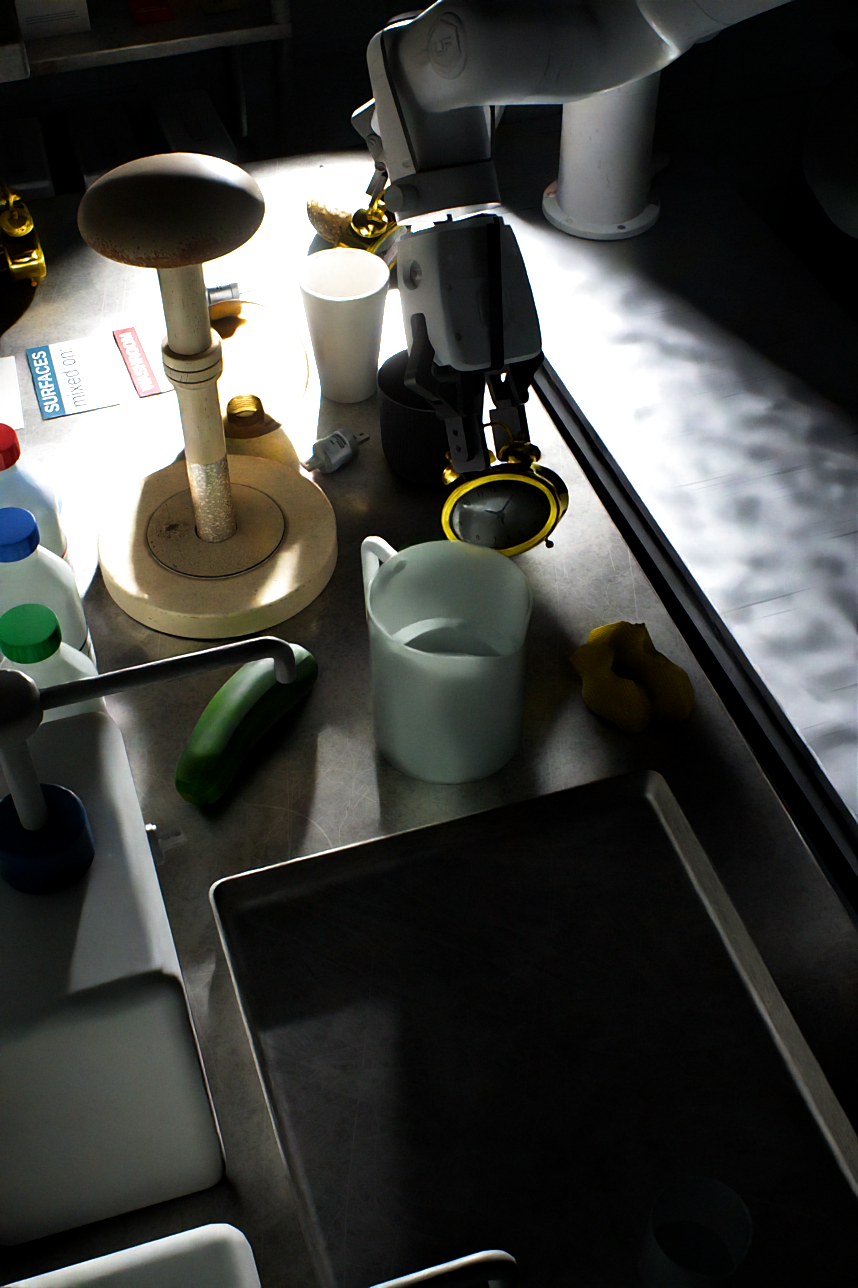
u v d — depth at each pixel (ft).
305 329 4.771
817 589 4.087
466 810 3.514
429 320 3.478
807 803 7.172
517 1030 3.124
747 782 3.565
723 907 3.257
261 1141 2.974
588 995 3.178
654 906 3.324
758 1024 3.129
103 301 4.880
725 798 3.534
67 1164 2.632
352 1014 3.150
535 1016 3.145
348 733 3.670
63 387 4.574
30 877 2.416
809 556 4.172
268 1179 2.921
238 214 3.230
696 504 4.316
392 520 4.176
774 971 3.224
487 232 3.491
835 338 4.846
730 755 3.619
